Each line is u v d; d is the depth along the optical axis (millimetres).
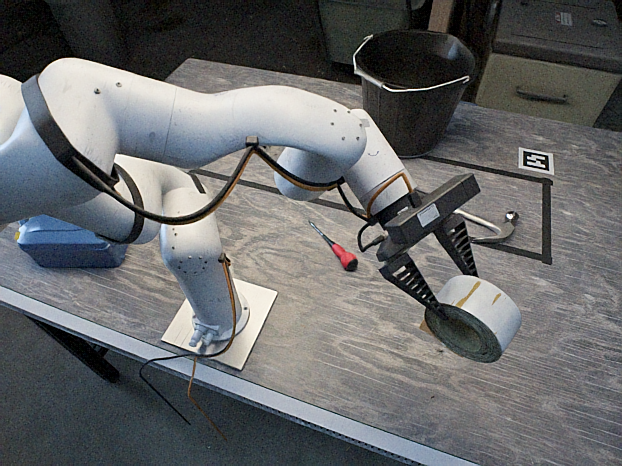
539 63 1994
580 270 925
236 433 1477
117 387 1595
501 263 944
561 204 1060
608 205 1053
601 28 2050
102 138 358
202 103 408
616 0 3513
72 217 506
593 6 2220
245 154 377
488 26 2921
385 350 816
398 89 964
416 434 713
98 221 523
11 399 1570
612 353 796
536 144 1221
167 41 3537
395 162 505
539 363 788
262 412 1523
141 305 896
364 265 951
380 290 906
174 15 3899
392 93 1002
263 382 780
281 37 3520
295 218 1051
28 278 950
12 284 940
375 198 474
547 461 678
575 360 790
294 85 1467
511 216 1001
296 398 761
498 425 718
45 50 3515
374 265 950
